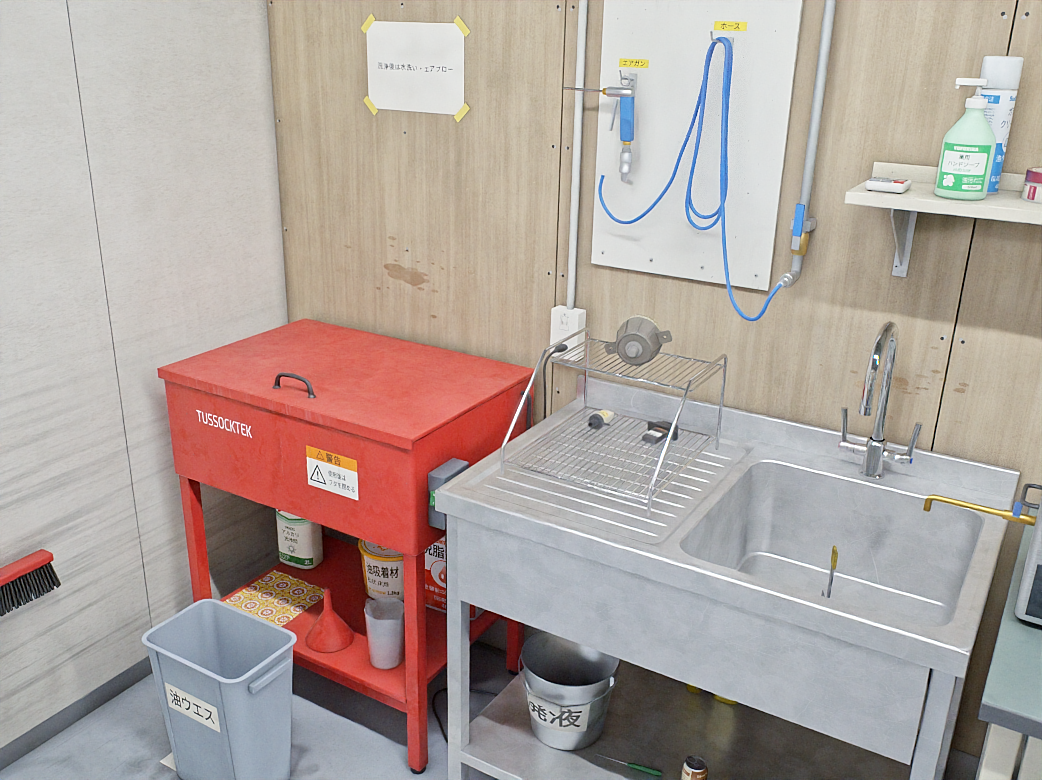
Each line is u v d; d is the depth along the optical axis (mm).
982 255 1878
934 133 1858
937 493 1989
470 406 2221
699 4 2002
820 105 1915
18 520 2280
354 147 2592
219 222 2617
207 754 2250
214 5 2459
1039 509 1493
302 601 2705
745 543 2159
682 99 2080
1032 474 1951
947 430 2011
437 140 2449
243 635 2343
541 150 2305
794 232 1989
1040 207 1646
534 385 2520
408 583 2205
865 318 2030
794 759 2187
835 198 1989
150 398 2539
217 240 2624
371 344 2622
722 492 1973
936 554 1989
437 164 2470
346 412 2171
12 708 2371
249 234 2718
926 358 1990
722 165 1993
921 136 1871
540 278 2413
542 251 2387
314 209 2731
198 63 2453
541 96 2263
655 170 2159
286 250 2835
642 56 2097
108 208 2316
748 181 2059
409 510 2117
